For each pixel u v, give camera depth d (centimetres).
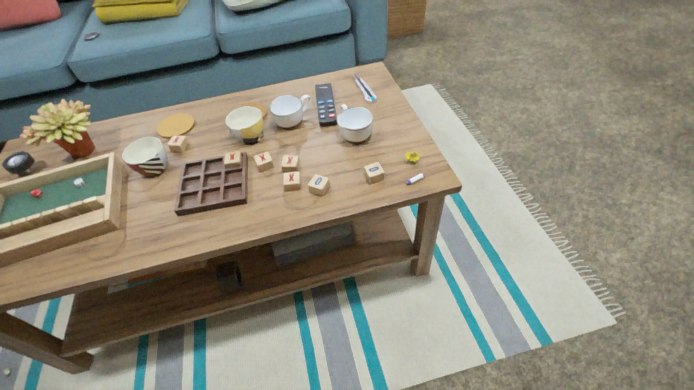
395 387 91.4
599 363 91.9
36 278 69.8
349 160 84.6
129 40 136.7
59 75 132.9
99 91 143.5
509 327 98.8
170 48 135.8
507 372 92.1
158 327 92.8
